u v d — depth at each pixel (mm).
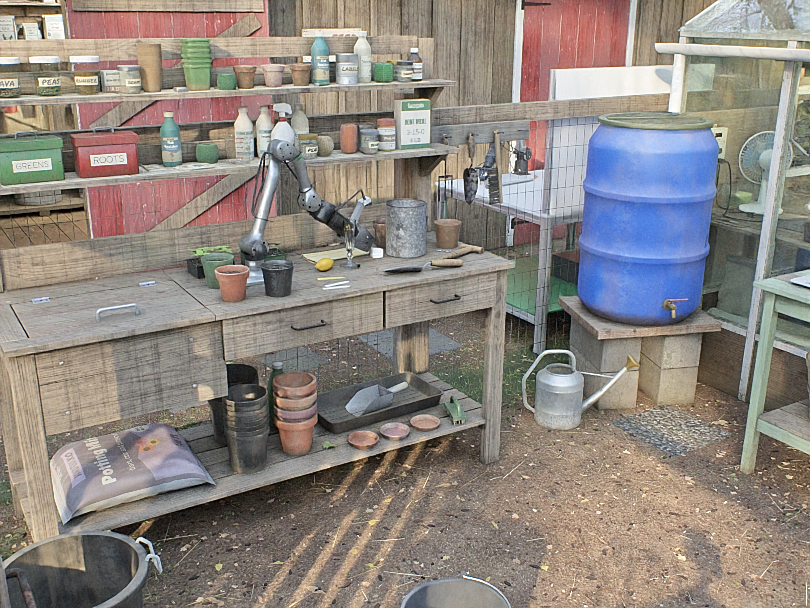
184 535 3093
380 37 3416
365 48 3308
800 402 3555
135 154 2903
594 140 3865
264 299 2883
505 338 4966
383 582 2847
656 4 6940
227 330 2793
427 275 3156
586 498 3345
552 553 3005
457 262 3242
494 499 3333
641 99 4387
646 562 2958
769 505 3306
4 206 7761
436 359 4662
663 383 4096
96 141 2829
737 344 4165
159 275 3132
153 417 3980
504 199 4767
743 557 2990
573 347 4330
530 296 4941
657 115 4003
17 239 7006
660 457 3656
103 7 4731
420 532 3117
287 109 3189
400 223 3327
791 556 2997
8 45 2750
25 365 2504
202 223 5289
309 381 3234
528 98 6518
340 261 3323
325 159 3240
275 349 2905
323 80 3254
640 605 2745
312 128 3494
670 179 3678
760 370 3384
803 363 3874
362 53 3310
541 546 3043
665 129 3645
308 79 3204
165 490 2939
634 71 4444
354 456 3238
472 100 6280
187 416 3992
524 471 3537
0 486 3395
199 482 2993
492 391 3492
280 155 2999
